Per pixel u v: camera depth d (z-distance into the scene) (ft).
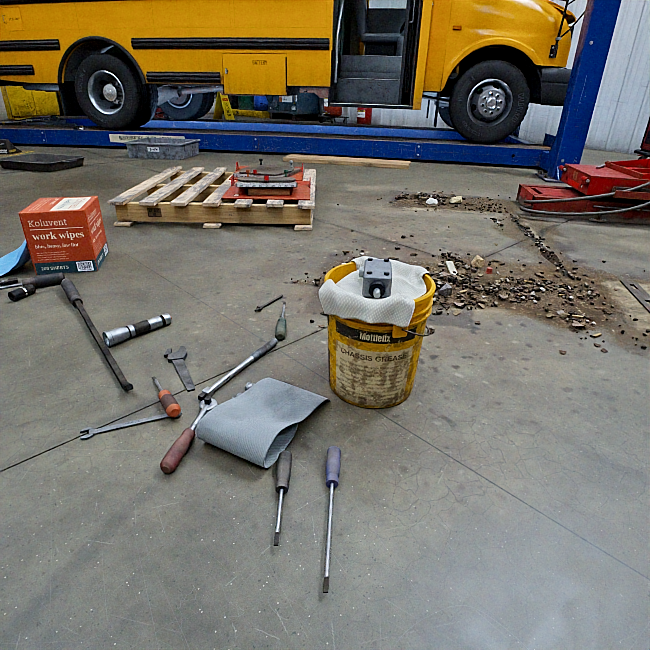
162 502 2.519
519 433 3.111
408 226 7.759
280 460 2.730
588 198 8.135
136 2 13.832
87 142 16.203
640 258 6.611
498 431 3.125
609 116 20.125
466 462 2.856
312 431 3.083
